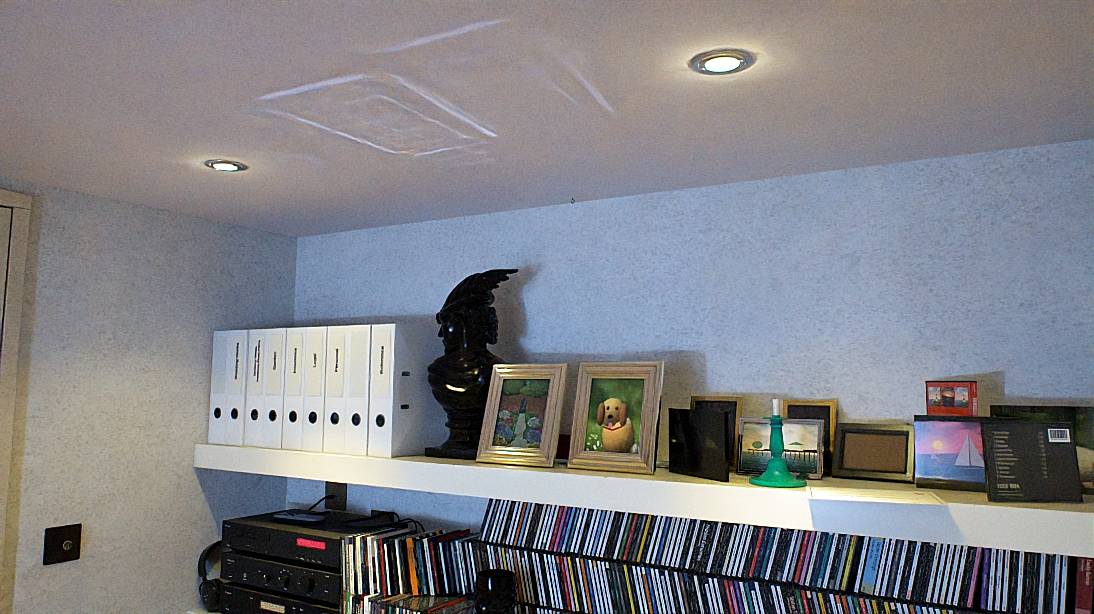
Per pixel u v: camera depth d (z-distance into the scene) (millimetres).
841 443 1537
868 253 1619
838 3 936
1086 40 1025
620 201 1929
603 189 1857
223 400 2174
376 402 1881
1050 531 1135
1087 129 1381
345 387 1940
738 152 1548
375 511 2234
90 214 1947
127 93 1254
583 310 1953
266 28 1018
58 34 1037
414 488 1750
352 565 1842
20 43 1066
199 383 2189
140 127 1424
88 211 1943
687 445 1545
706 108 1302
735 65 1130
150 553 2039
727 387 1745
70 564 1863
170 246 2132
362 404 1901
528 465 1681
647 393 1603
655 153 1561
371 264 2340
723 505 1388
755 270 1738
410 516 2172
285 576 1942
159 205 2068
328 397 1967
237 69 1154
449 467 1706
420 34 1033
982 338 1496
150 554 2039
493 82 1198
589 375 1689
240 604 2025
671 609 1612
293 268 2500
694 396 1693
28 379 1804
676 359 1814
